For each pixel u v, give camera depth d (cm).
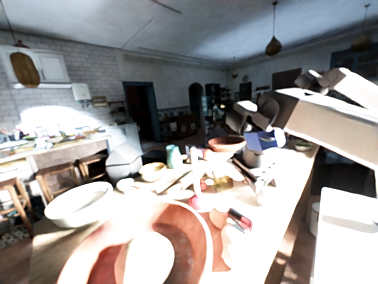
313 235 134.0
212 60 629.0
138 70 447.0
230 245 42.8
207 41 422.2
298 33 438.1
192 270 40.7
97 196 74.9
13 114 292.1
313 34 459.5
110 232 51.5
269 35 428.8
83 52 350.3
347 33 464.9
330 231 56.2
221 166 104.6
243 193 73.1
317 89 61.4
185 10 270.2
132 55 429.5
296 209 140.9
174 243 49.4
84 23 275.3
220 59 627.3
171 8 260.1
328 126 19.7
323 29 429.0
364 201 68.7
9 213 190.1
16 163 182.4
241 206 64.6
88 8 237.4
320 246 51.3
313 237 132.8
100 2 227.4
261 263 41.9
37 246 55.8
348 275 42.6
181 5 255.3
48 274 45.3
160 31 336.1
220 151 130.7
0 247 159.7
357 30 449.9
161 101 515.7
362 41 329.7
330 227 57.9
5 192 178.2
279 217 56.7
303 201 144.8
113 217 53.8
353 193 179.5
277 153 105.3
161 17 279.3
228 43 455.4
